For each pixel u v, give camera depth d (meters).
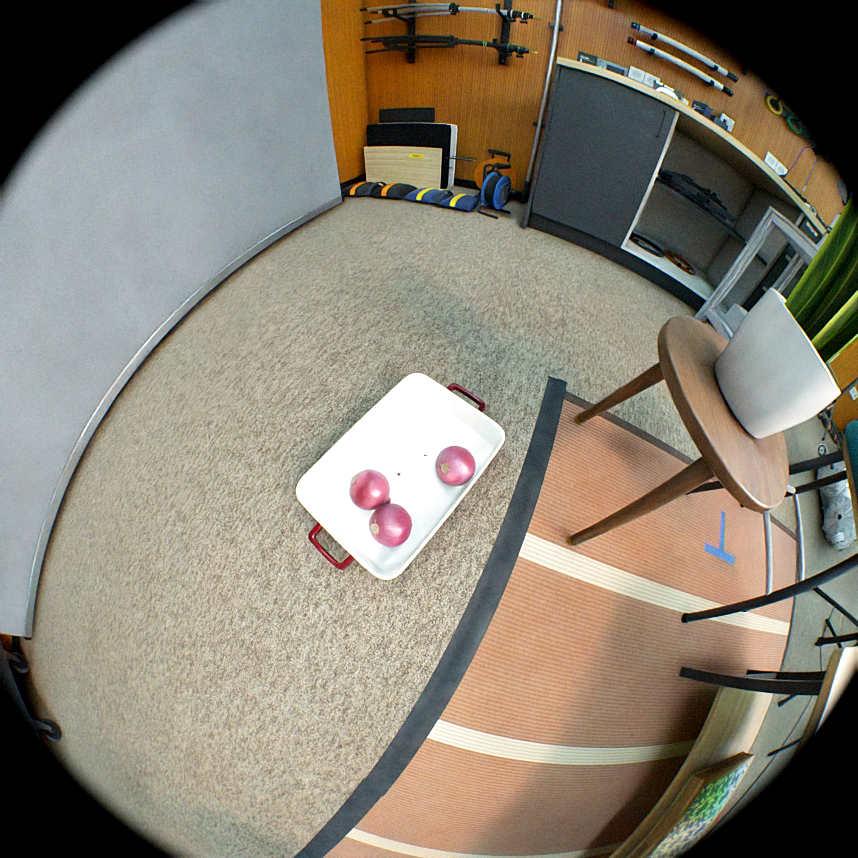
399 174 1.325
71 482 0.476
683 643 0.349
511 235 1.055
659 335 0.262
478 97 0.831
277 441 0.574
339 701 0.345
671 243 1.027
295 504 0.513
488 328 0.739
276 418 0.600
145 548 0.435
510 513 0.513
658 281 0.970
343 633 0.408
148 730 0.196
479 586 0.452
